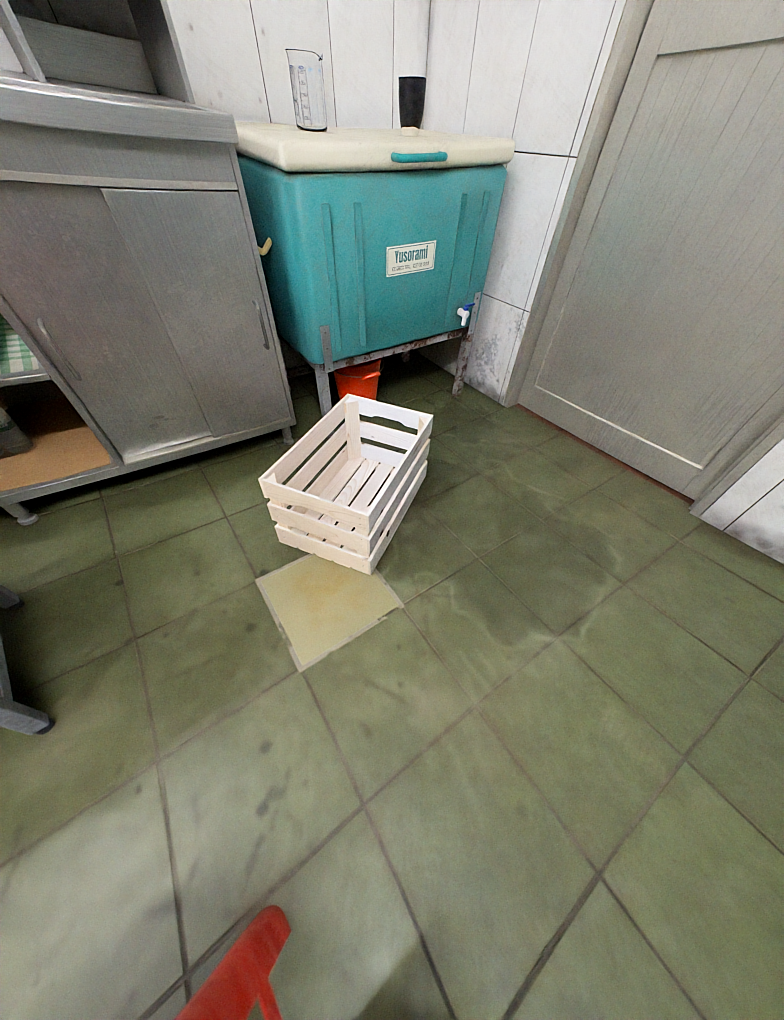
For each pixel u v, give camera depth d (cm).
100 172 81.6
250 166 106.1
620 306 127.8
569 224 127.7
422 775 74.7
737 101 96.0
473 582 106.0
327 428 117.2
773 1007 60.5
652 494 134.9
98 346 98.8
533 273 140.2
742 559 115.8
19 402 137.7
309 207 98.7
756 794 76.4
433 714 82.0
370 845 67.9
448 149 110.4
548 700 85.1
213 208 93.6
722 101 97.8
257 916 60.8
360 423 130.8
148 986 58.8
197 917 62.6
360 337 128.3
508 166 134.7
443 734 79.7
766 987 61.6
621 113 111.5
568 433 161.2
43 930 62.4
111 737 78.4
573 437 159.2
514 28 120.8
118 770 74.8
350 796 72.2
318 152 93.7
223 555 109.8
